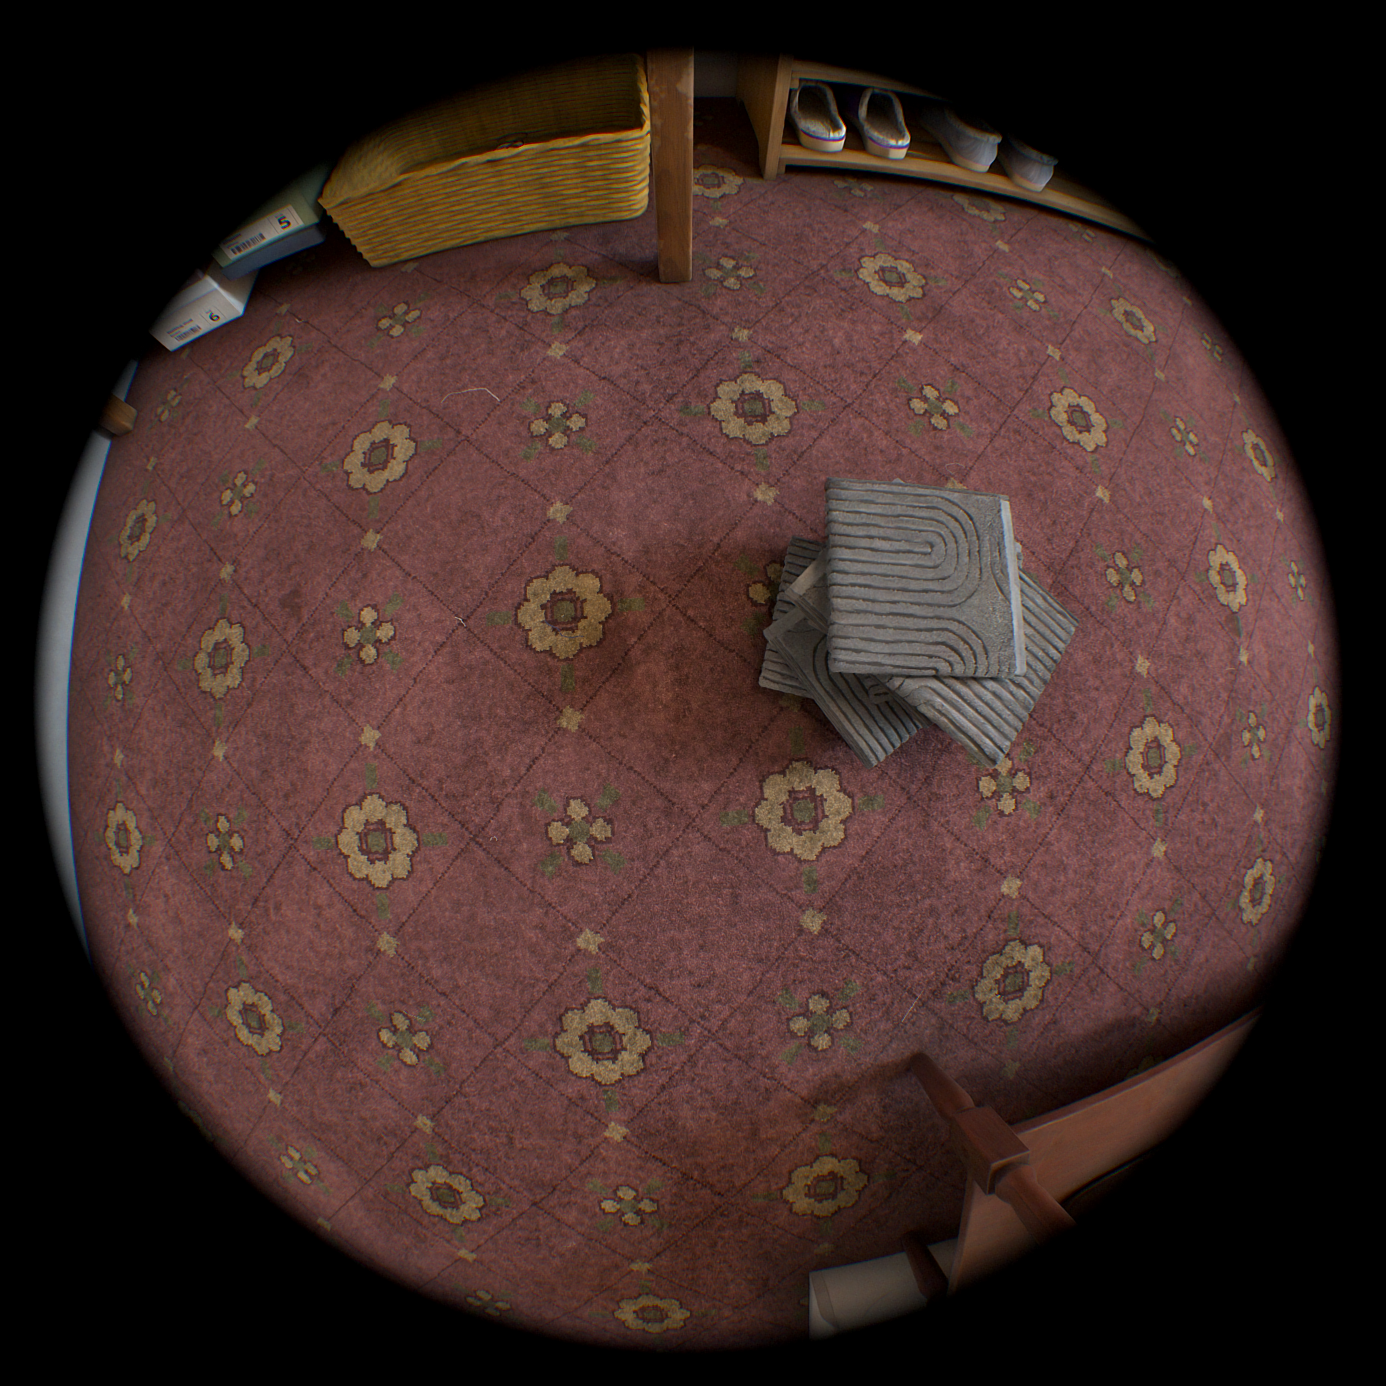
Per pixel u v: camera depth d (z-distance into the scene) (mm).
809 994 504
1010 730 394
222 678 536
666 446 565
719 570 549
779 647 492
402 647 540
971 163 572
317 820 520
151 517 561
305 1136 475
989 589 387
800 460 564
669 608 545
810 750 530
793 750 530
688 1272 461
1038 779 527
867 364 579
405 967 504
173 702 533
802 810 524
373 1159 474
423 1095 487
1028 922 510
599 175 519
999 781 527
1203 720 534
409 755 528
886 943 509
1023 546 555
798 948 509
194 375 588
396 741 529
